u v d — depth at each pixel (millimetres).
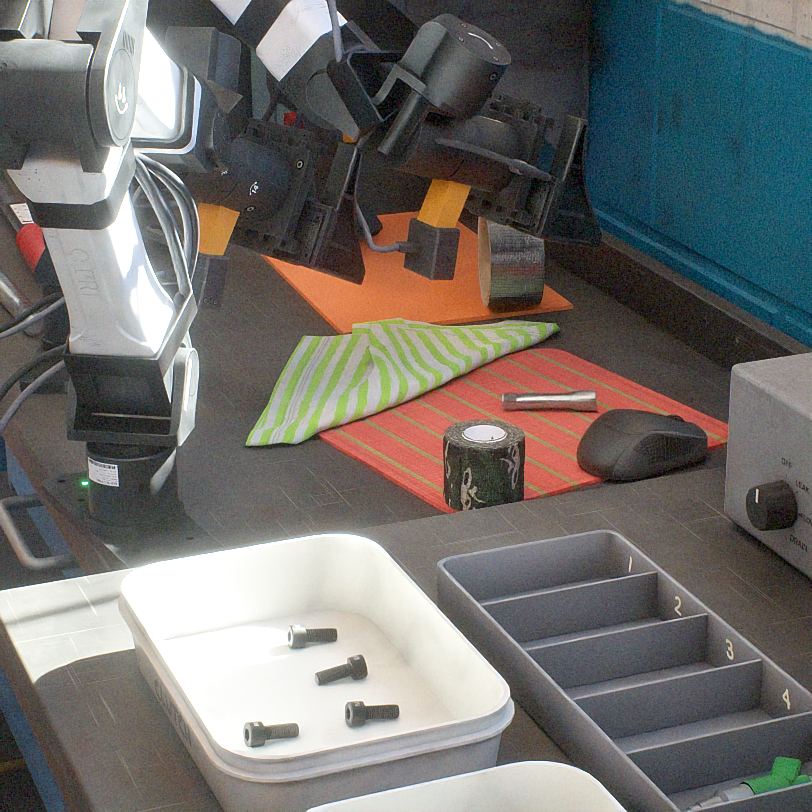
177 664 1192
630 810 1035
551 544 1271
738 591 1282
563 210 1707
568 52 2050
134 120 1402
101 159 1261
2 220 2233
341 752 1018
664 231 1962
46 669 1196
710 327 1804
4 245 2147
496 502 1503
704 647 1189
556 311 1938
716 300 1806
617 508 1399
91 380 1431
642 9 1940
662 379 1769
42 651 1216
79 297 1367
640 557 1252
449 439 1502
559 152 1687
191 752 1097
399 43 2457
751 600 1271
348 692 1160
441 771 1048
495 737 1060
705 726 1123
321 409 1667
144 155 1347
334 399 1683
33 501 1765
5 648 1248
